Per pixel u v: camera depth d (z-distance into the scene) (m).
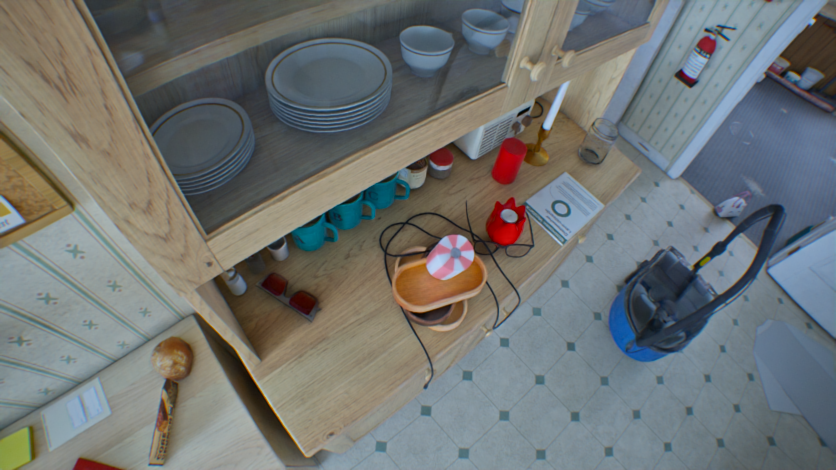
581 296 1.817
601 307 1.791
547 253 0.905
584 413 1.492
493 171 1.011
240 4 0.299
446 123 0.516
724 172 2.522
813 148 2.959
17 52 0.157
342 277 0.821
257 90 0.569
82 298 0.584
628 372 1.607
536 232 0.937
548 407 1.502
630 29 0.763
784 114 3.262
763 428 1.458
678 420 1.476
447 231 0.913
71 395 0.691
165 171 0.280
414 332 0.760
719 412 1.499
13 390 0.594
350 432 0.970
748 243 2.138
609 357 1.646
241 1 0.302
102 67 0.190
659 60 2.067
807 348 1.719
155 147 0.259
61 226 0.475
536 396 1.527
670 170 2.370
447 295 0.773
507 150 0.931
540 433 1.437
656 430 1.450
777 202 2.419
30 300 0.507
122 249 0.591
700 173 2.468
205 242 0.363
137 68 0.239
